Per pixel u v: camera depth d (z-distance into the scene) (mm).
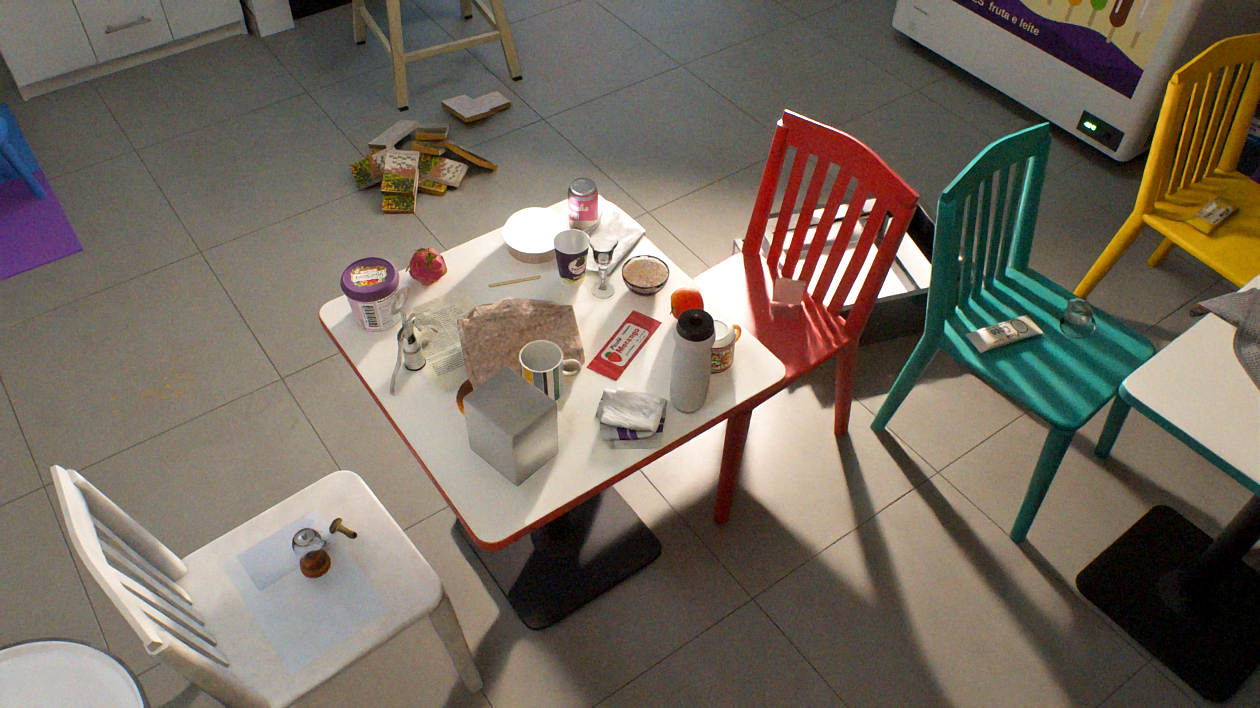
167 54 4042
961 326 2500
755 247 2637
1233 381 1978
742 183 3556
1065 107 3640
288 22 4183
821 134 2365
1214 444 1872
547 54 4101
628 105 3867
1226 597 2465
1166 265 3303
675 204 3472
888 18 4337
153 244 3292
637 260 2132
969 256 2450
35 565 2494
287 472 2693
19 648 1600
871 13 4363
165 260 3242
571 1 4391
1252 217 2803
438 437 1854
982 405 2889
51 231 3312
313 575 1994
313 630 1926
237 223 3369
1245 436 1886
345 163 3597
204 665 1606
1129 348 2459
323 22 4240
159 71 3972
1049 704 2296
